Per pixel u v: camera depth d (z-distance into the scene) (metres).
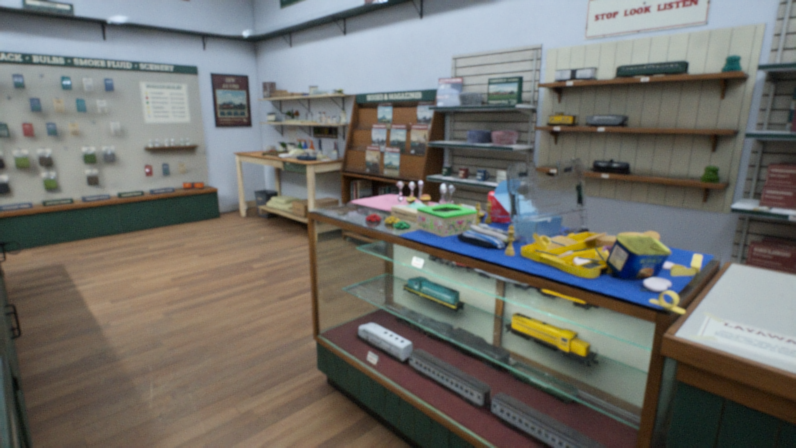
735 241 2.488
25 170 4.665
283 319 2.967
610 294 1.048
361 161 4.495
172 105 5.562
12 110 4.512
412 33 4.031
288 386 2.230
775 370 0.788
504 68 3.383
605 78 2.860
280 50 5.754
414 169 3.953
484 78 3.529
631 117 2.783
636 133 2.777
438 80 3.712
